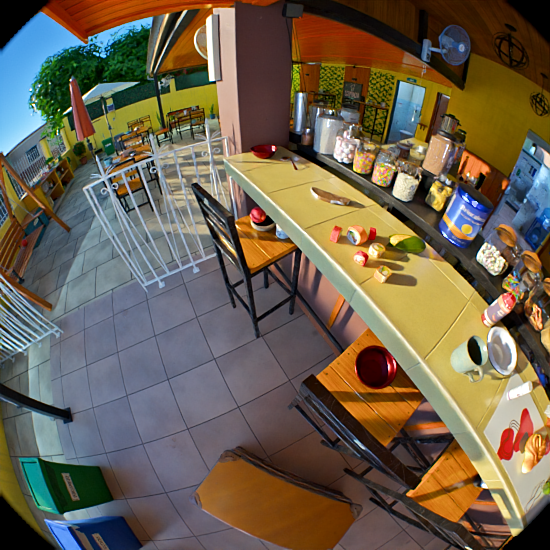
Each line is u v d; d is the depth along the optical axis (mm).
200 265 2052
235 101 978
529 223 2630
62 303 1675
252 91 946
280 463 1019
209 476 720
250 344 1564
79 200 3235
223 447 1075
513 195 4018
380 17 688
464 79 1359
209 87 6245
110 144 4985
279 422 1204
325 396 369
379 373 679
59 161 3363
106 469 780
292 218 776
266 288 1890
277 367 1455
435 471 400
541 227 2213
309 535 493
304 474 964
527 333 415
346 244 694
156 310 1717
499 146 1548
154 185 3226
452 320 505
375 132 5131
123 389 1244
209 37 745
